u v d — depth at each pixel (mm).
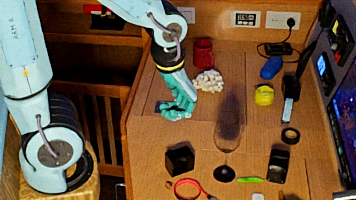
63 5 2471
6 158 821
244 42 1938
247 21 1892
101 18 2377
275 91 1596
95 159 897
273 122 1443
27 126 761
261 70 1671
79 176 839
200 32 1992
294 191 1171
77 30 2274
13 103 739
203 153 1350
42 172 796
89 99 3272
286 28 1864
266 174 1242
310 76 1656
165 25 769
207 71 1635
